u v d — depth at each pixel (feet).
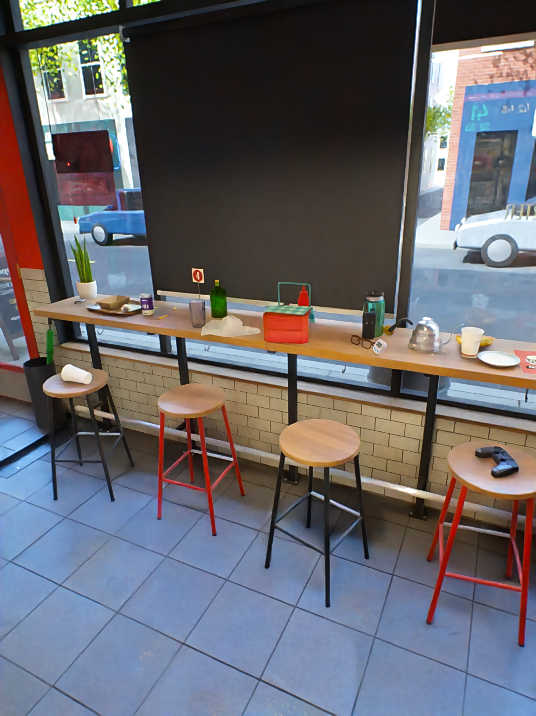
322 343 6.877
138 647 5.854
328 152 6.954
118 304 8.996
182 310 8.721
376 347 6.451
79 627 6.134
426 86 6.175
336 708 5.133
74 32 7.921
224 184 7.861
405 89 6.245
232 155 7.624
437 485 7.848
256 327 7.660
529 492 5.105
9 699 5.310
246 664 5.615
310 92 6.773
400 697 5.221
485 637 5.859
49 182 9.770
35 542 7.582
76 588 6.714
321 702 5.194
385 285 7.269
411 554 7.141
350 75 6.471
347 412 8.109
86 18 7.734
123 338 16.901
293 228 7.600
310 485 7.242
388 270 7.168
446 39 5.848
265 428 9.034
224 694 5.300
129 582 6.790
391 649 5.743
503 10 5.515
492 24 5.603
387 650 5.732
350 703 5.177
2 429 11.014
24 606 6.455
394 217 6.867
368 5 6.097
